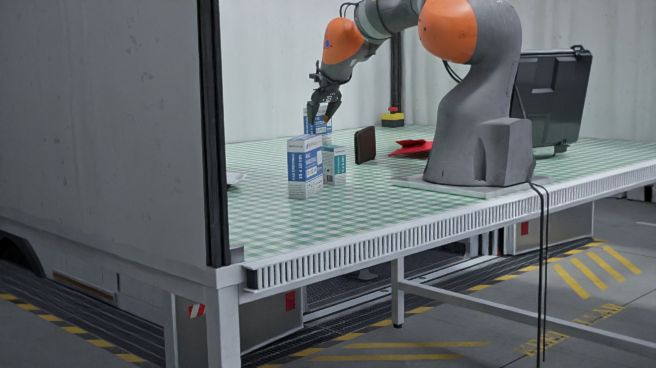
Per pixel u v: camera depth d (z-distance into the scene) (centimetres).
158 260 140.7
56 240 171.7
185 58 124.1
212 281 129.6
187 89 124.8
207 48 122.6
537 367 188.4
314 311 384.5
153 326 369.9
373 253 149.9
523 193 187.3
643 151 249.4
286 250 139.0
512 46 188.1
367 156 237.4
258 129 299.6
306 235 149.5
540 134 232.8
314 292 414.4
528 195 184.8
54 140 160.7
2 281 447.3
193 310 304.8
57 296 418.4
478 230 178.6
